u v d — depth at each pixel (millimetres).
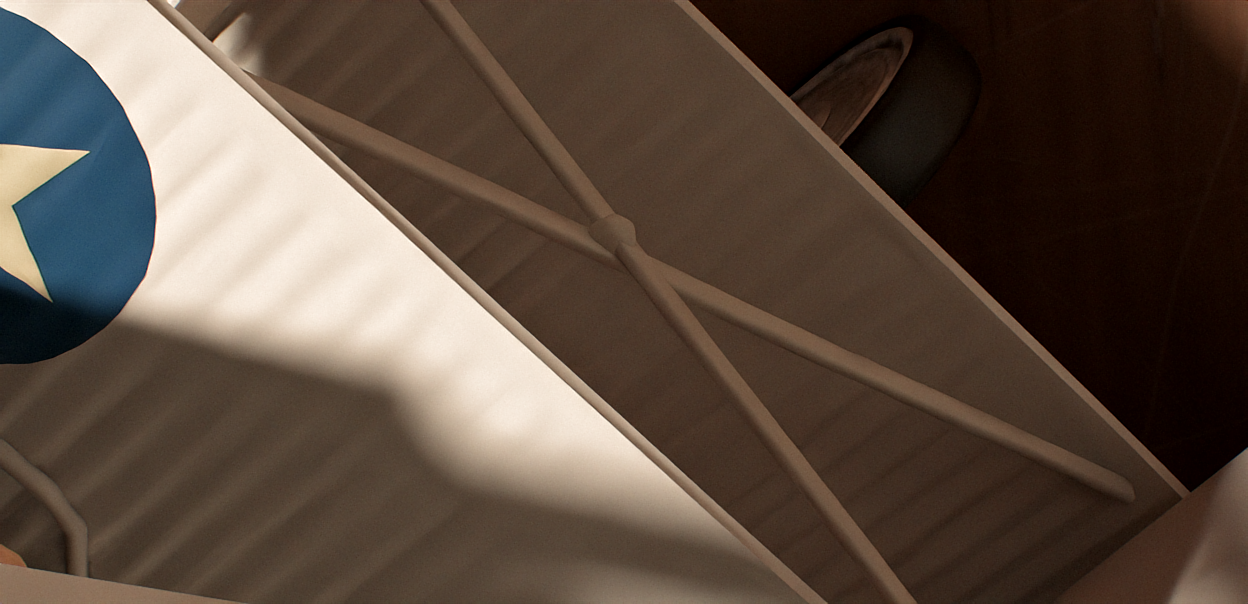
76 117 93
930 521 126
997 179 140
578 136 119
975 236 141
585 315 124
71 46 92
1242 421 143
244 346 97
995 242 141
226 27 120
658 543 98
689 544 98
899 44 130
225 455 99
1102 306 142
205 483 100
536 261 123
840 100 130
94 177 94
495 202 107
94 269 96
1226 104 135
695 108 118
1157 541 117
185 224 95
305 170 93
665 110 118
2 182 95
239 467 99
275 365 97
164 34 91
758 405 108
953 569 127
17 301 97
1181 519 117
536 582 100
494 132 120
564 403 95
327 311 95
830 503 107
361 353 96
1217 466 145
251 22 119
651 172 119
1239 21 133
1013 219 140
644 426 126
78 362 98
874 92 126
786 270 121
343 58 119
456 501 98
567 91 118
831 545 127
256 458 99
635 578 99
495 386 96
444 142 120
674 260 121
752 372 123
